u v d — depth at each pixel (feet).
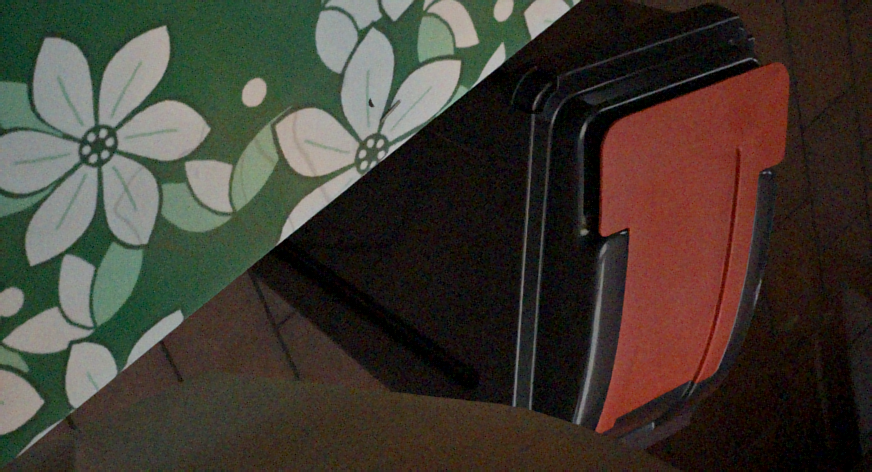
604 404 4.820
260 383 0.218
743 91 4.685
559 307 4.665
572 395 4.734
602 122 4.446
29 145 1.973
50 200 2.022
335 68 2.252
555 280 4.644
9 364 2.073
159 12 2.026
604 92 4.516
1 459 2.121
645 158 4.480
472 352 5.080
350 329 5.493
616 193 4.442
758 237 4.970
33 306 2.064
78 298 2.107
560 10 2.515
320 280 5.610
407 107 2.372
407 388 5.322
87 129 2.019
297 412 0.167
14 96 1.934
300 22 2.181
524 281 4.647
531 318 4.731
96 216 2.078
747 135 4.754
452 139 4.781
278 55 2.178
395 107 2.352
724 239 4.887
